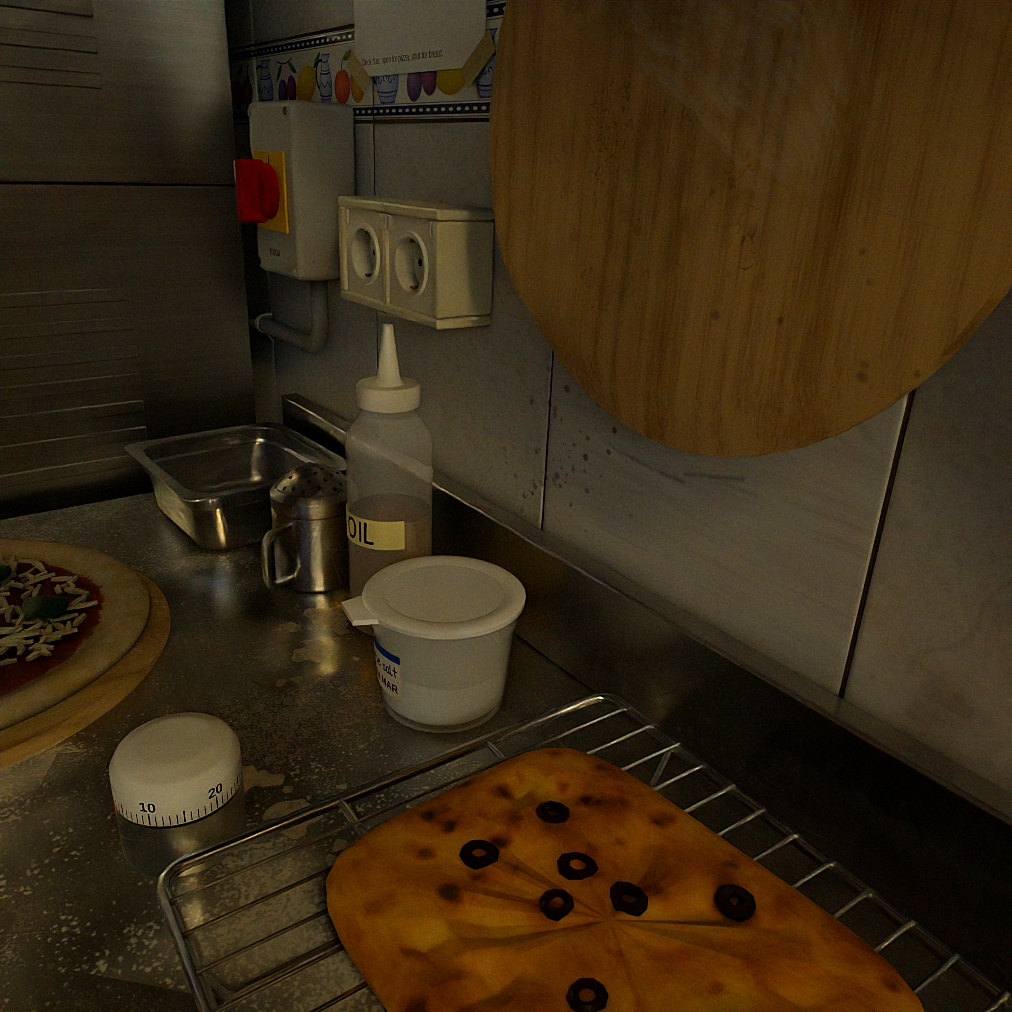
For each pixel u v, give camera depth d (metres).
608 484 0.568
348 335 0.836
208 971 0.370
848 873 0.398
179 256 0.846
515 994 0.306
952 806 0.376
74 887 0.409
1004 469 0.360
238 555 0.747
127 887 0.410
